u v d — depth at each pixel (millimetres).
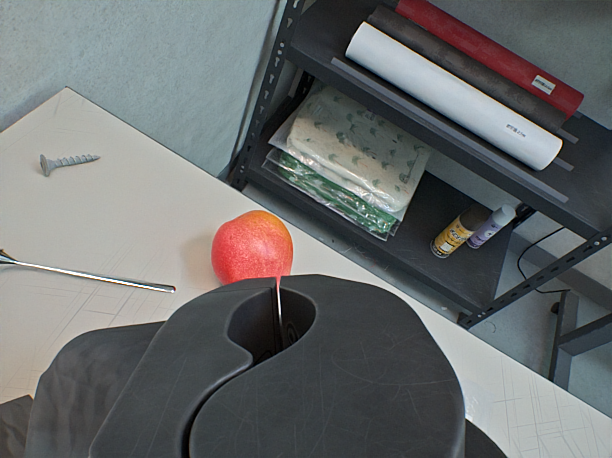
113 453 72
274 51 1086
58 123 480
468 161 1067
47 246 413
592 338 1375
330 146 1338
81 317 391
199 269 444
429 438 72
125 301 408
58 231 422
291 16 1007
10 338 367
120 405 84
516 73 1165
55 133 473
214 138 1174
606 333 1338
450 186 1629
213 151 1229
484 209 1314
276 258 399
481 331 1503
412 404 80
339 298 127
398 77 1047
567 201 1065
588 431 480
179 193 481
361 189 1330
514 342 1520
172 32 694
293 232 498
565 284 1722
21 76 472
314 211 1418
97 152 477
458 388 84
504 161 1056
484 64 1177
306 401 82
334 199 1401
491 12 1214
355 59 1068
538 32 1199
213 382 90
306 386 87
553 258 1668
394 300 122
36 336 373
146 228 450
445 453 68
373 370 90
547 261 1689
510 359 497
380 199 1329
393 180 1339
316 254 492
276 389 86
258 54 1118
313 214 1429
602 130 1265
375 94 1058
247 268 393
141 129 780
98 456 72
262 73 1237
